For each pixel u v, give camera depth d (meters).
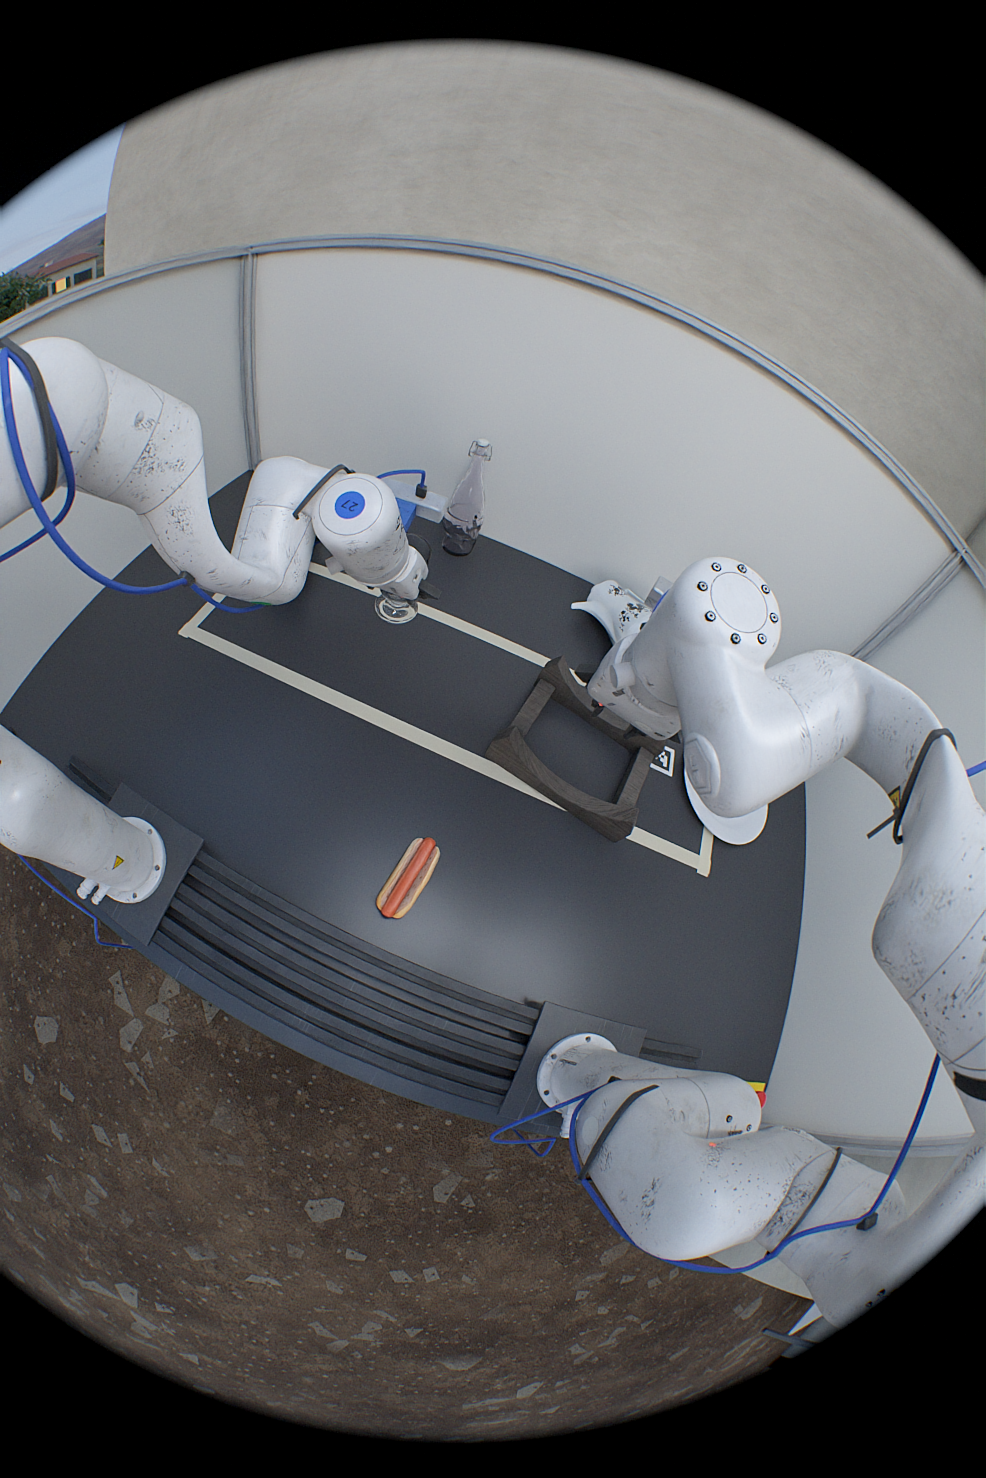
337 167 0.333
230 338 0.637
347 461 0.954
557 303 0.496
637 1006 0.577
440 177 0.370
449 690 0.781
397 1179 0.860
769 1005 0.597
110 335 0.366
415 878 0.593
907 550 0.513
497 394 0.702
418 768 0.702
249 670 0.725
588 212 0.392
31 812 0.249
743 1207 0.102
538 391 0.668
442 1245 0.734
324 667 0.756
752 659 0.207
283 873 0.585
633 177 0.262
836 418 0.411
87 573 0.156
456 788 0.698
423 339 0.634
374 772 0.684
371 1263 0.652
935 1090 0.175
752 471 0.611
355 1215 0.761
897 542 0.519
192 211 0.389
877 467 0.439
